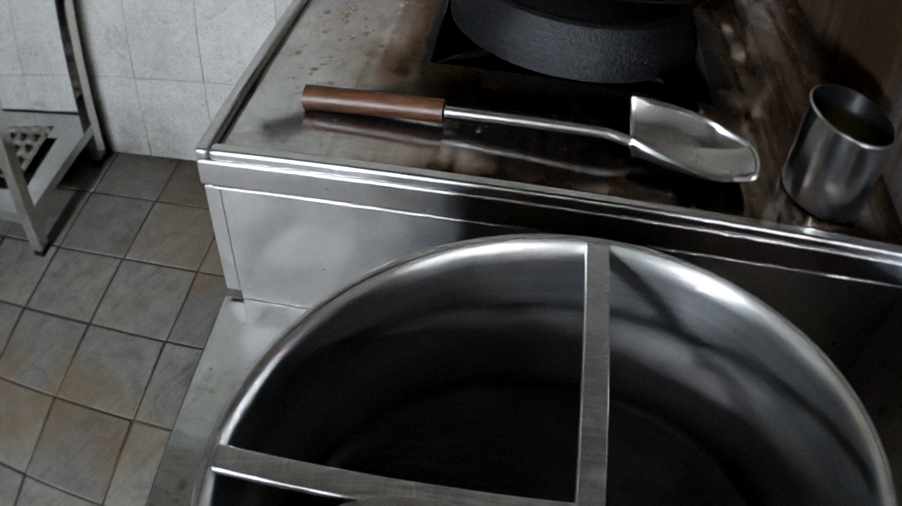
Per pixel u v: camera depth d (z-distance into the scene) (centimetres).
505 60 80.0
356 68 74.2
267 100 69.6
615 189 63.6
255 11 151.8
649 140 66.6
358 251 68.5
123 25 157.0
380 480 37.0
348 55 75.9
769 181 66.3
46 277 154.7
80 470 122.3
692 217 60.2
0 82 172.5
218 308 153.0
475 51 78.9
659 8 67.6
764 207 63.6
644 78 76.1
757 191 65.1
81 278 155.5
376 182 62.3
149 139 182.0
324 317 44.9
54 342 142.2
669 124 67.5
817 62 84.7
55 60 165.9
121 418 131.8
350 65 74.6
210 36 157.5
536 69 75.7
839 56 82.2
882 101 69.6
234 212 67.1
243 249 70.6
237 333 72.6
